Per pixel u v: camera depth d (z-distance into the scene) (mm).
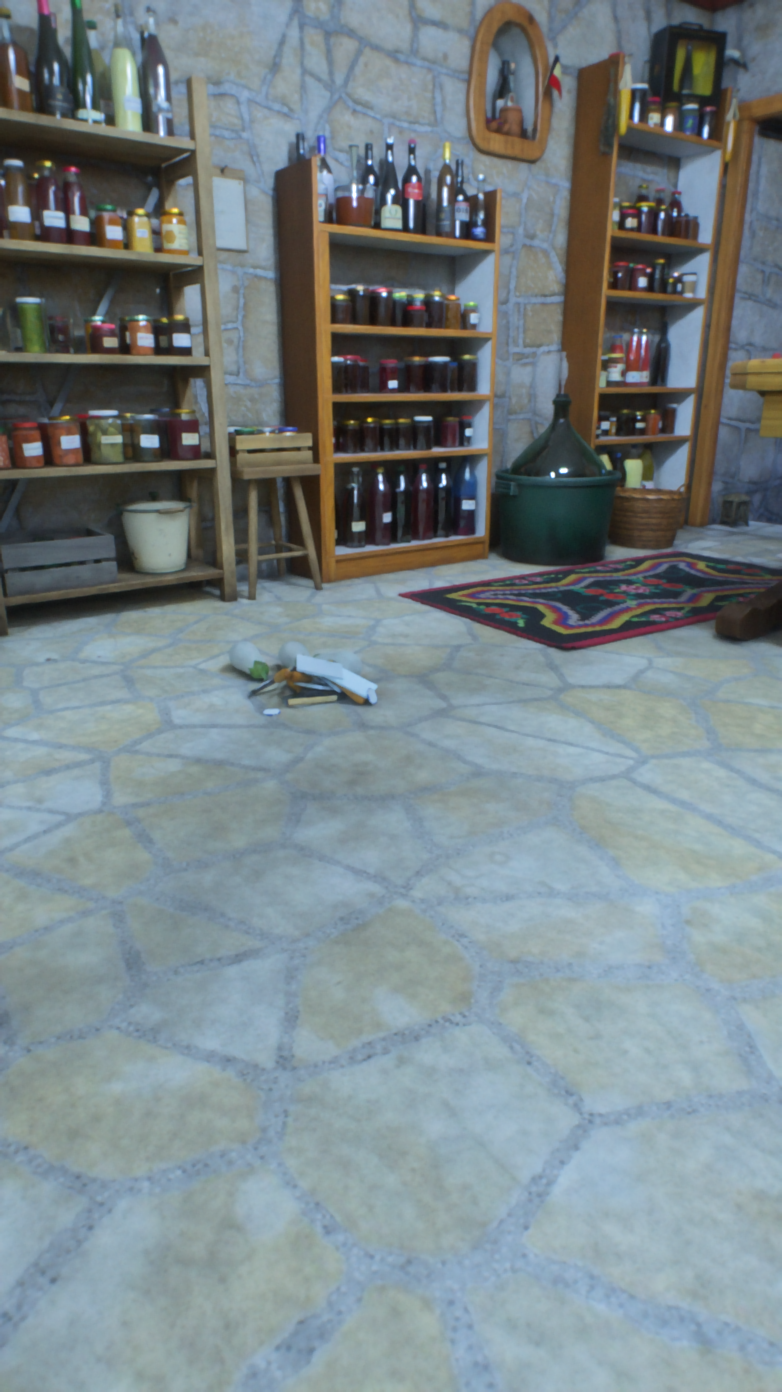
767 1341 698
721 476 4574
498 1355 686
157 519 2831
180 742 1841
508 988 1095
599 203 3700
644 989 1094
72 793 1613
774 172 4186
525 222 3718
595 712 2007
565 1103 923
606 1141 876
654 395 4474
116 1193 822
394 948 1172
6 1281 743
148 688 2164
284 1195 819
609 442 4033
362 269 3323
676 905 1269
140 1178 837
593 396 3913
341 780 1664
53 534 2871
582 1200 814
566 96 3670
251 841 1444
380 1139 878
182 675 2259
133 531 2858
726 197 4112
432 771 1703
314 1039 1010
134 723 1942
